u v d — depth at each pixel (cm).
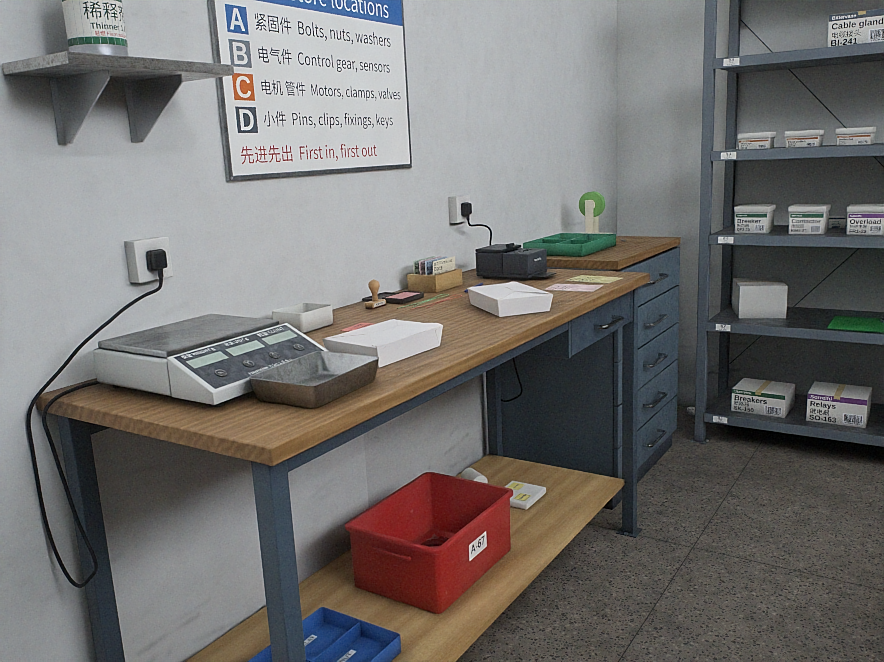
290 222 203.0
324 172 210.5
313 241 210.8
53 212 149.6
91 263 157.1
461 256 274.6
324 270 215.4
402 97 236.7
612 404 280.9
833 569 243.3
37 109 145.5
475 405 291.3
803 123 341.8
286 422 126.7
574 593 237.2
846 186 338.0
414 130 245.3
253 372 141.9
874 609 222.0
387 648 175.7
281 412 131.8
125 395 146.1
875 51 284.0
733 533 268.5
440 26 252.6
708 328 337.6
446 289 241.6
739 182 361.1
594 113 362.3
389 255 239.6
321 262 214.1
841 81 330.8
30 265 146.7
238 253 189.1
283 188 199.9
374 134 226.9
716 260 374.0
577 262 276.7
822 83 334.8
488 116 282.4
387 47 228.7
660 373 318.8
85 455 151.6
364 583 206.5
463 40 264.6
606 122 375.2
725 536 266.7
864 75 325.9
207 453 186.0
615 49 377.3
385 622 192.6
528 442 303.4
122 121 160.3
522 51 299.8
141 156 164.7
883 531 264.8
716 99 359.0
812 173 344.0
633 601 231.6
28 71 136.3
